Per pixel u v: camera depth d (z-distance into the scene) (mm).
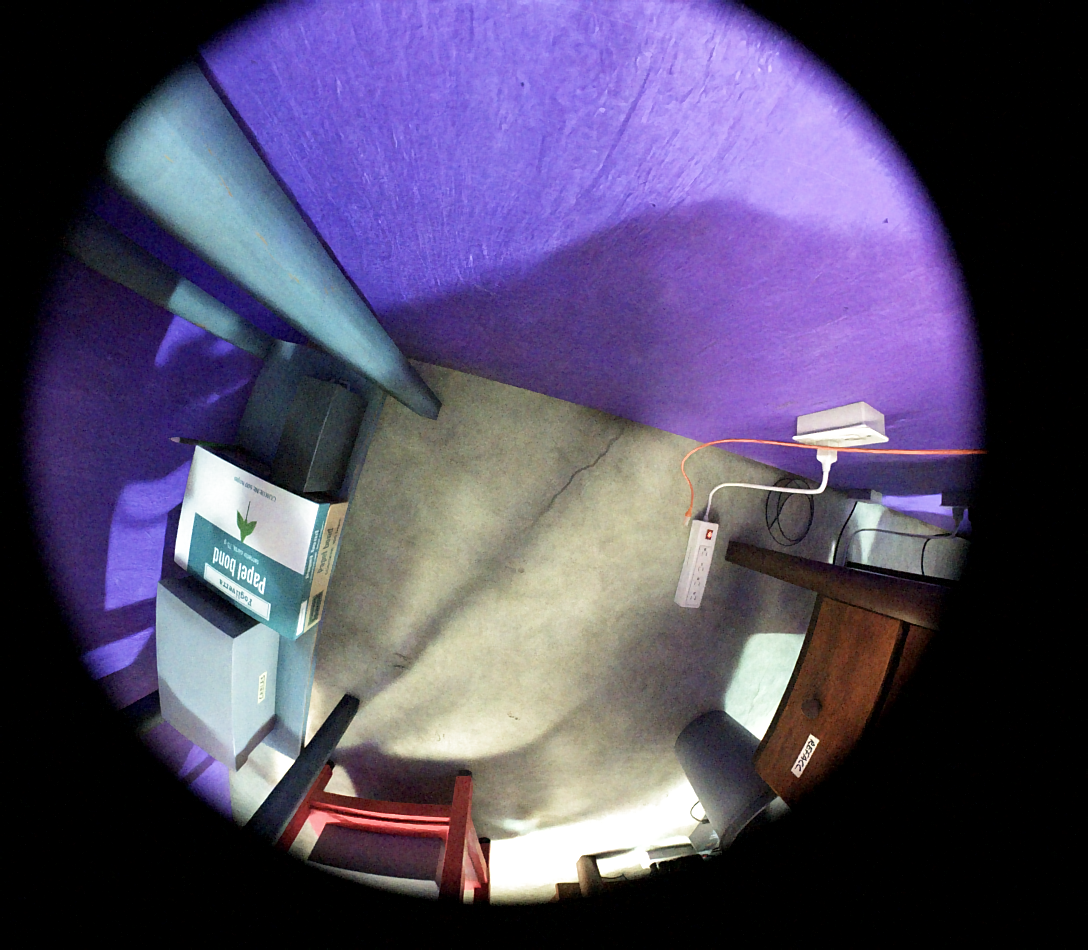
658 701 501
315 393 334
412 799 433
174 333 315
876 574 224
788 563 393
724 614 543
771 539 576
